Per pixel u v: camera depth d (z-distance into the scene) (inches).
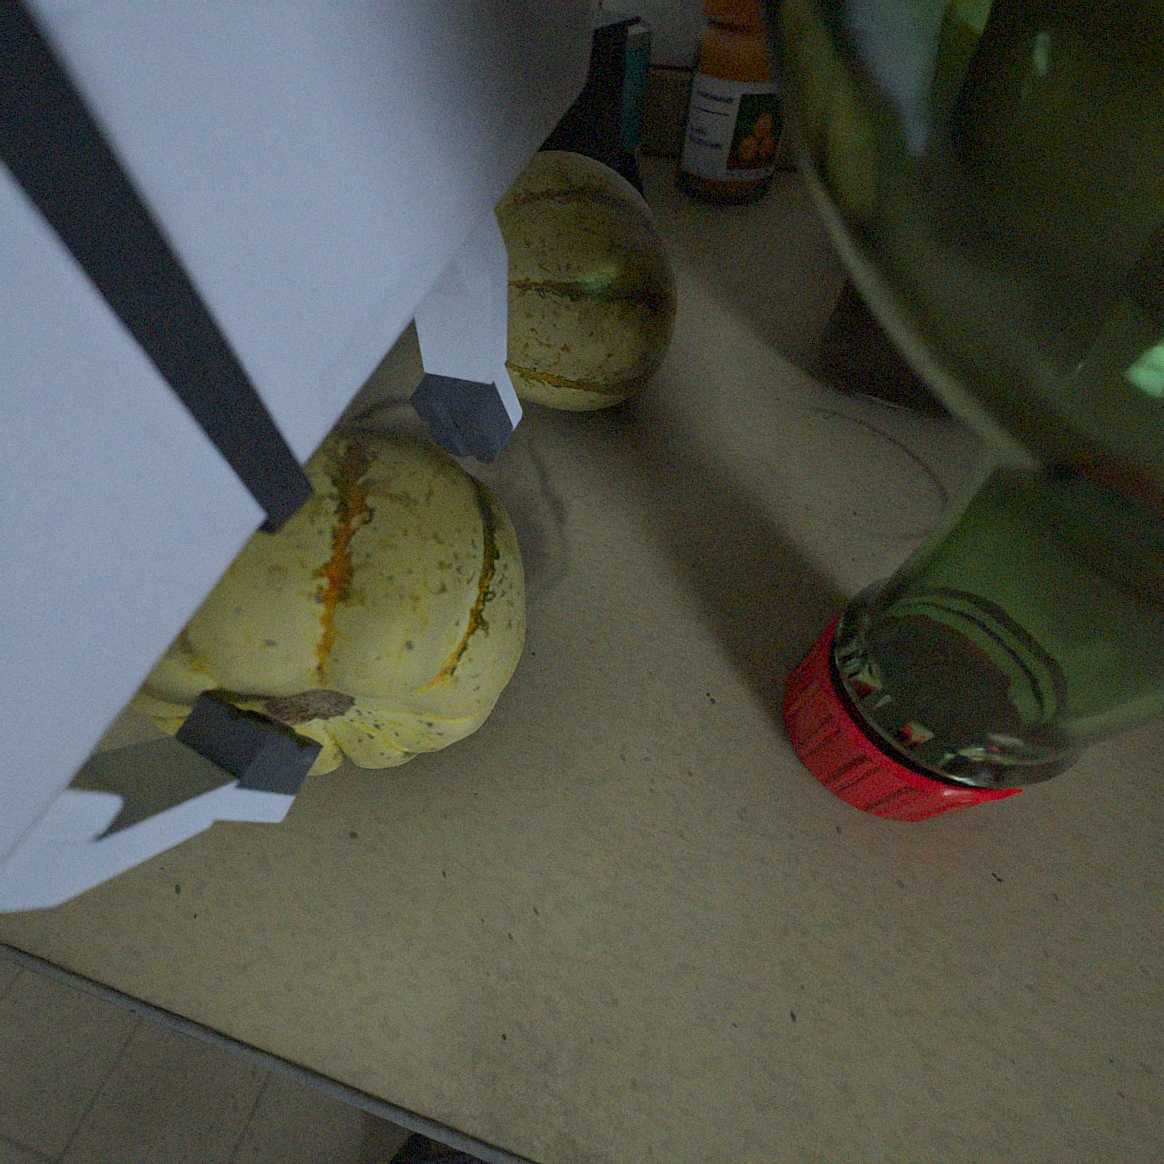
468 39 2.77
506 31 2.98
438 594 4.02
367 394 10.12
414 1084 4.63
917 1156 4.40
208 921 5.30
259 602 3.48
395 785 6.05
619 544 8.08
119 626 2.11
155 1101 30.19
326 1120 29.81
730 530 8.26
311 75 2.15
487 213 3.34
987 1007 4.96
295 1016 4.89
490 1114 4.53
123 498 2.00
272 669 3.63
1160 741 6.41
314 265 2.39
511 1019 4.88
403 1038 4.80
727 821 5.86
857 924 5.32
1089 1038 4.84
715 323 11.63
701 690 6.74
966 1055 4.77
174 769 3.25
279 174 2.15
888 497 8.68
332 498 3.90
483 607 4.51
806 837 5.78
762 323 11.65
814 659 5.83
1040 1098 4.61
